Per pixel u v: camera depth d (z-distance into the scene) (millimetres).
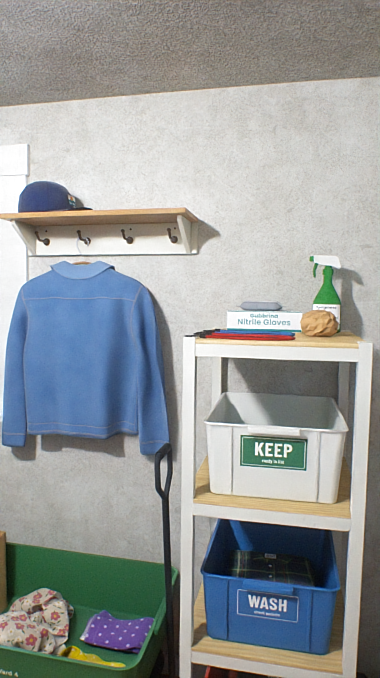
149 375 1704
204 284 1705
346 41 1326
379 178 1556
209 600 1299
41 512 1915
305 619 1247
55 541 1912
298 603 1244
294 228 1625
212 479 1278
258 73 1530
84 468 1860
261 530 1670
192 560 1264
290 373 1664
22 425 1791
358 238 1584
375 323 1592
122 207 1748
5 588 1804
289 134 1605
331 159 1583
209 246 1691
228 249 1678
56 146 1785
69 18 1232
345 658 1193
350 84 1552
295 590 1241
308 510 1188
